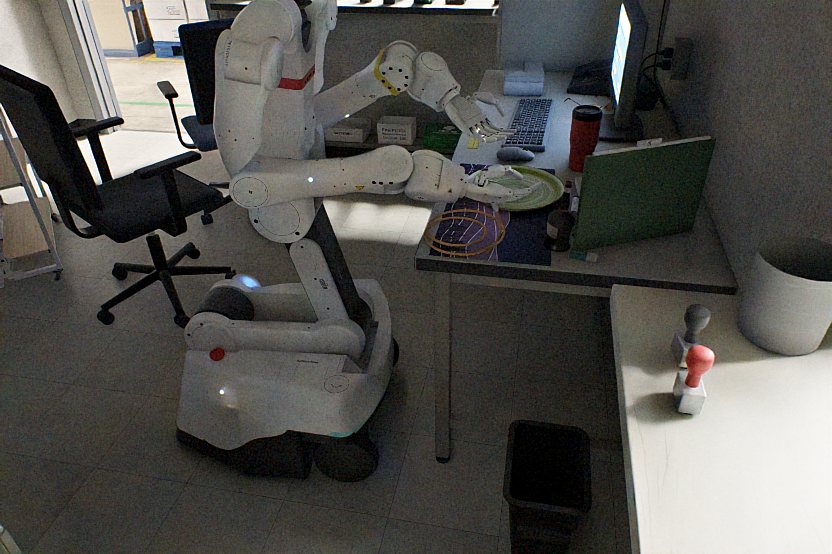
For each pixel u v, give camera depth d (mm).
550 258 1402
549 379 2139
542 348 2273
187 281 2688
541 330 2358
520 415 2006
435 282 1489
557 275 1371
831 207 932
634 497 629
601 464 1839
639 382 763
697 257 1394
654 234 1461
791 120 1114
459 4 3037
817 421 705
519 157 1824
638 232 1444
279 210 1480
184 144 2929
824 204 956
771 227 1159
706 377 767
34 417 2048
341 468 1758
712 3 1751
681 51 1953
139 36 5962
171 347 2326
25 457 1911
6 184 2448
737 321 849
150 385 2160
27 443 1957
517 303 2502
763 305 782
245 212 3200
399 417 2011
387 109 3671
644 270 1356
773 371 773
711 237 1463
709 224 1514
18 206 2971
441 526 1682
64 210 2149
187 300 2572
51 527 1707
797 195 1058
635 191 1375
